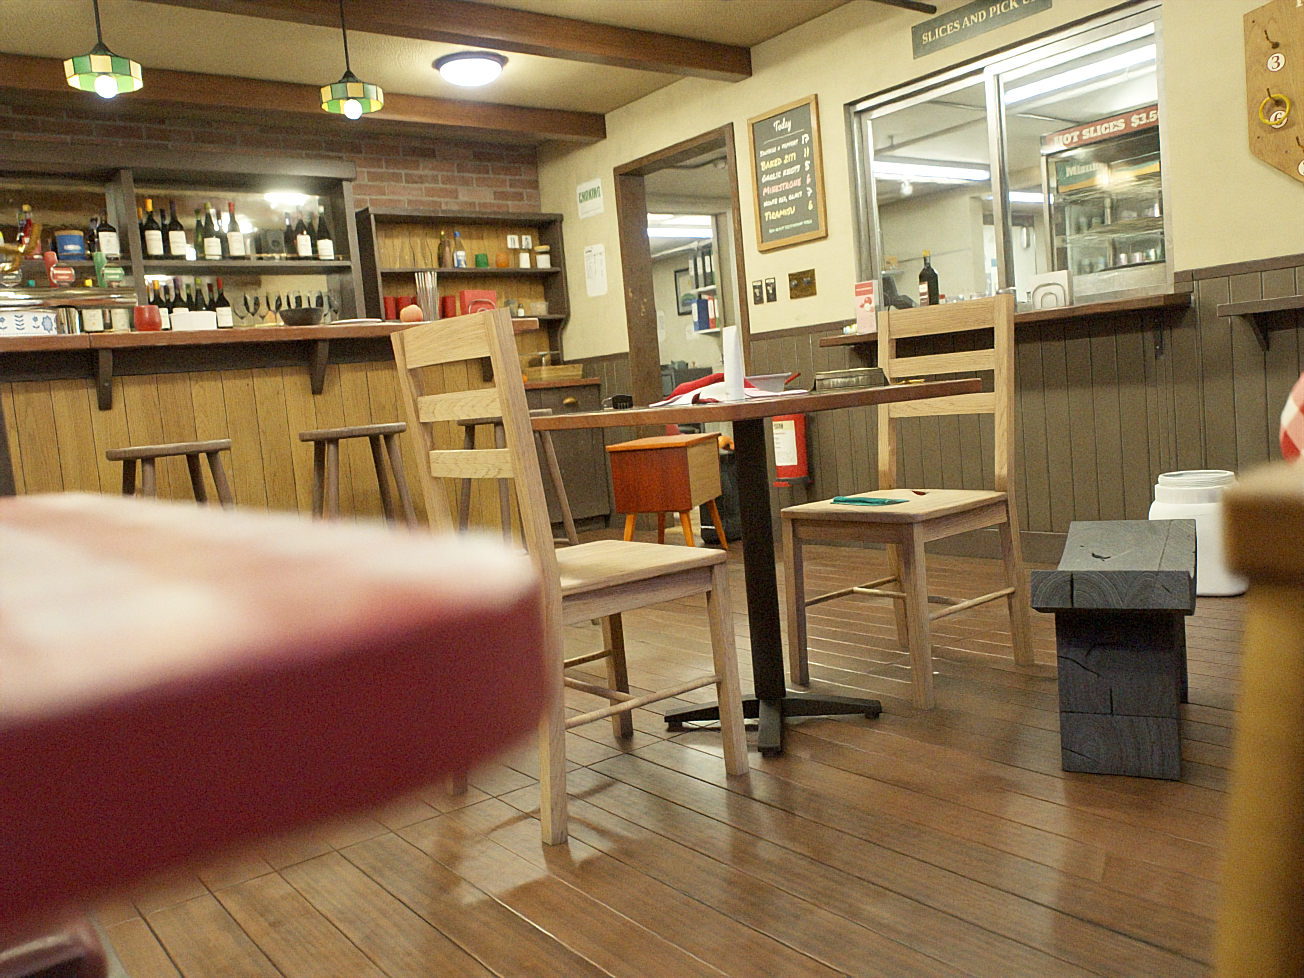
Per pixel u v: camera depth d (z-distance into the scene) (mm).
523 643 201
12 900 142
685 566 2072
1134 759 1970
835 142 4691
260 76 4808
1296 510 343
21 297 3406
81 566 273
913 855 1735
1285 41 3226
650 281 6079
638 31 4637
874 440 4702
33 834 143
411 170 6093
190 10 3989
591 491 6298
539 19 4337
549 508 6124
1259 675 357
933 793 1980
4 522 468
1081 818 1817
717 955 1484
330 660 168
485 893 1739
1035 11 3873
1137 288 3751
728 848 1823
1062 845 1723
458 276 6249
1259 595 356
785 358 5077
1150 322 3666
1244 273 3405
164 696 153
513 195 6494
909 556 2458
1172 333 3610
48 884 145
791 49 4830
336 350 3690
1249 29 3301
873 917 1549
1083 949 1417
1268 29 3259
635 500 4699
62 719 145
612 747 2405
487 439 4056
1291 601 349
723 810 1989
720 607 2132
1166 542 2341
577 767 2293
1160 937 1429
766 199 5050
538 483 1874
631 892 1694
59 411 3189
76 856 147
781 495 5210
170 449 2884
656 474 4649
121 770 150
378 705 173
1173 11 3495
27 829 143
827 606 3679
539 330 6595
